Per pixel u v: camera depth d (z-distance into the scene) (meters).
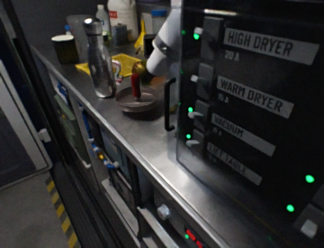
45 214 1.282
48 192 1.415
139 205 0.685
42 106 1.294
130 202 1.106
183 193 0.327
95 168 1.242
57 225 1.225
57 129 1.407
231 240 0.268
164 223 0.652
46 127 1.360
